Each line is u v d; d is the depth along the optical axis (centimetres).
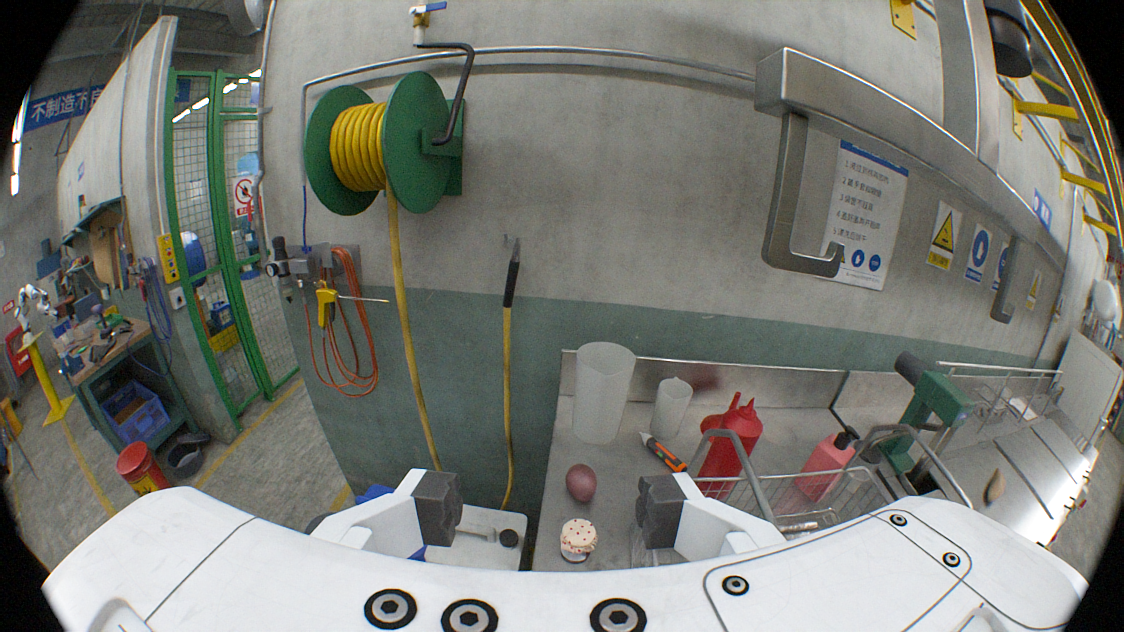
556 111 67.7
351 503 136.2
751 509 56.9
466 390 102.7
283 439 162.6
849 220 70.1
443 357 98.0
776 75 13.2
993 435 61.0
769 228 18.0
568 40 59.9
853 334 84.5
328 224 82.1
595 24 57.6
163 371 118.2
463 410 106.4
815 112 13.1
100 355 67.5
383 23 57.4
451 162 72.9
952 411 45.3
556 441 74.6
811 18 48.3
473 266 85.2
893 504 5.0
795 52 11.7
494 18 57.8
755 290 82.0
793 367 82.5
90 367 59.7
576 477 59.0
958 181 12.3
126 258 85.5
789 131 15.0
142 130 61.1
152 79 51.0
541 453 112.1
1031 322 68.2
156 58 46.2
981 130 9.7
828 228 72.0
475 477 121.2
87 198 72.3
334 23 55.9
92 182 67.5
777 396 86.3
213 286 394.8
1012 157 43.1
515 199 77.2
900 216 66.6
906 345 84.0
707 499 8.0
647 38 58.2
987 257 64.0
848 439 52.4
